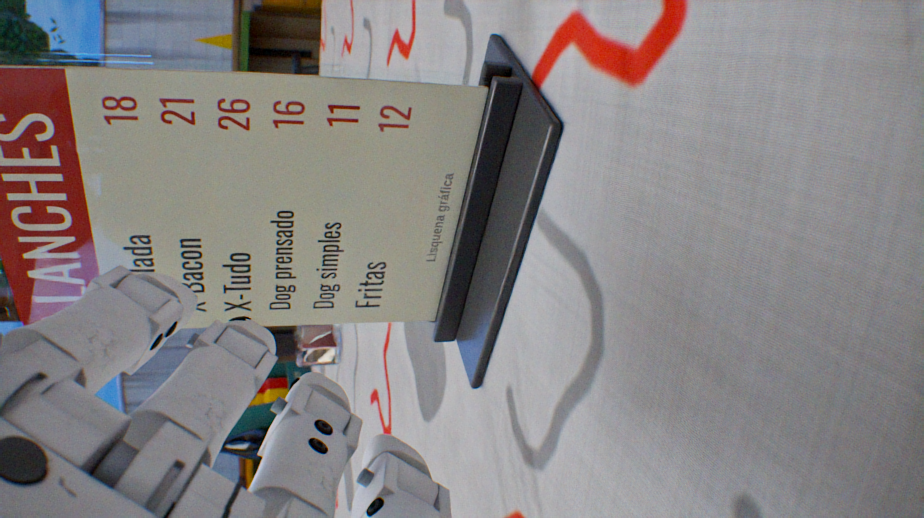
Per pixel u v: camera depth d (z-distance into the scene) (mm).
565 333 181
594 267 165
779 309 105
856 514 89
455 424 281
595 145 164
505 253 212
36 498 57
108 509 62
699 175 125
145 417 87
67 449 65
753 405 111
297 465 99
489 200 222
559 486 184
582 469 171
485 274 231
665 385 136
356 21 545
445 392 295
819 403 97
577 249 174
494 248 222
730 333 117
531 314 203
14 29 9121
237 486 81
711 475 121
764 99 108
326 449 108
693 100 126
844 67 91
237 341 124
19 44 9200
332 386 140
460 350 259
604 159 160
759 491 109
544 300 194
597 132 163
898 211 83
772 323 107
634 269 148
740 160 114
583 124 170
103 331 96
